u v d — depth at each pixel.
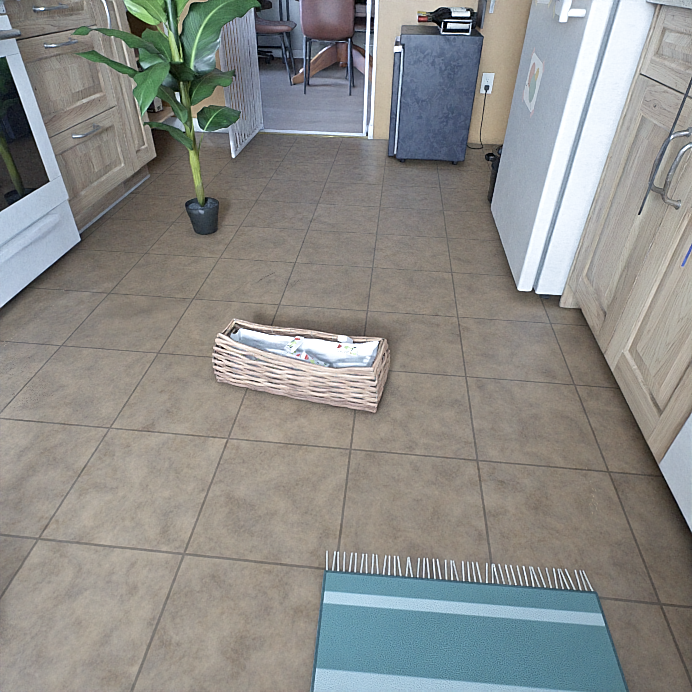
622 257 1.293
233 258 1.970
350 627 0.879
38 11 1.708
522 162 1.781
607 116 1.368
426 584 0.942
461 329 1.611
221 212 2.327
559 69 1.440
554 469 1.168
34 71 1.712
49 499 1.082
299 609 0.906
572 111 1.369
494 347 1.538
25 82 1.594
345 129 3.520
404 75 2.654
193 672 0.824
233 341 1.294
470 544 1.013
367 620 0.888
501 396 1.363
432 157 2.897
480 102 3.144
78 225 2.113
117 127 2.238
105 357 1.469
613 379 1.427
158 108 3.149
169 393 1.352
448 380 1.412
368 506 1.081
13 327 1.581
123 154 2.304
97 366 1.437
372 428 1.262
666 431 1.036
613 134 1.394
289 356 1.291
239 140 3.264
